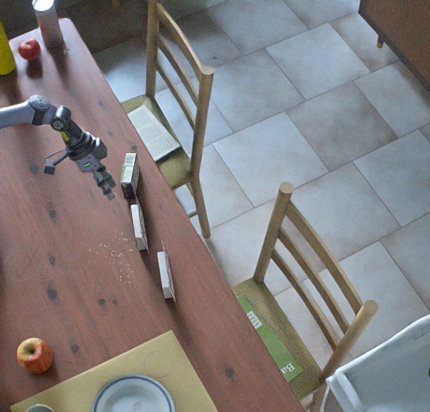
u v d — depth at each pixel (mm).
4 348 1565
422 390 1459
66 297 1629
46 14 1900
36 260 1677
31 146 1844
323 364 2310
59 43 2015
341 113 2825
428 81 2650
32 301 1624
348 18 3095
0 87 1948
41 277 1655
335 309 1636
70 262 1674
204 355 1558
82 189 1775
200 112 1912
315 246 1621
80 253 1686
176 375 1532
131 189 1724
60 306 1617
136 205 1677
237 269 2488
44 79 1959
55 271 1662
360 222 2576
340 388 1449
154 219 1731
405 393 1456
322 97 2867
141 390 1506
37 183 1786
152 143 2191
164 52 2072
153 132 2212
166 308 1614
